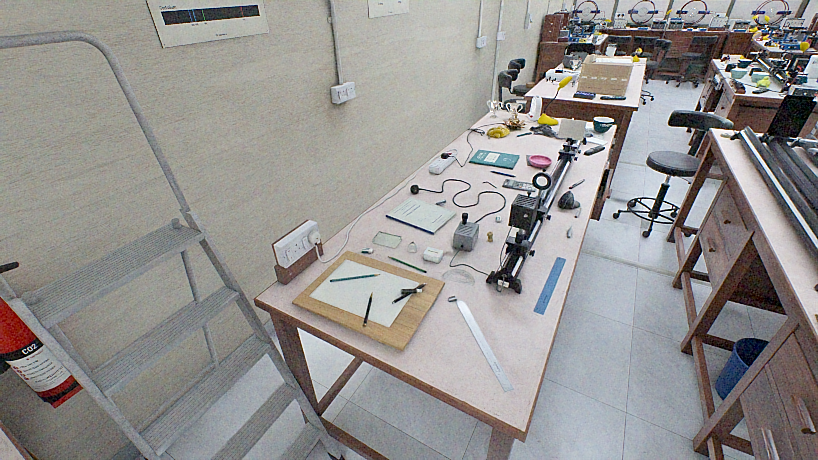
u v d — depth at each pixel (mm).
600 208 2289
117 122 1259
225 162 1656
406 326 1069
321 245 1380
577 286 2475
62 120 1134
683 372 1918
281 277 1251
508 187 1811
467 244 1379
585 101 3059
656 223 3081
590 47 4282
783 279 1240
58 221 1189
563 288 1216
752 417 1262
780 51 4751
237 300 1281
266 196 1913
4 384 1176
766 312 2242
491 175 1939
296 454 1425
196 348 1777
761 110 3123
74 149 1177
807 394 1043
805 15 6236
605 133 2417
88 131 1196
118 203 1325
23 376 1128
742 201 1693
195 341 1762
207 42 1452
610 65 3091
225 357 1951
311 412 1469
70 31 832
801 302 1136
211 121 1550
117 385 964
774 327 2145
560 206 1626
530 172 1956
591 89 3241
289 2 1733
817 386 1018
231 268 1836
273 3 1661
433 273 1296
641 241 2877
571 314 2270
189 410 1126
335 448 1560
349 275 1262
